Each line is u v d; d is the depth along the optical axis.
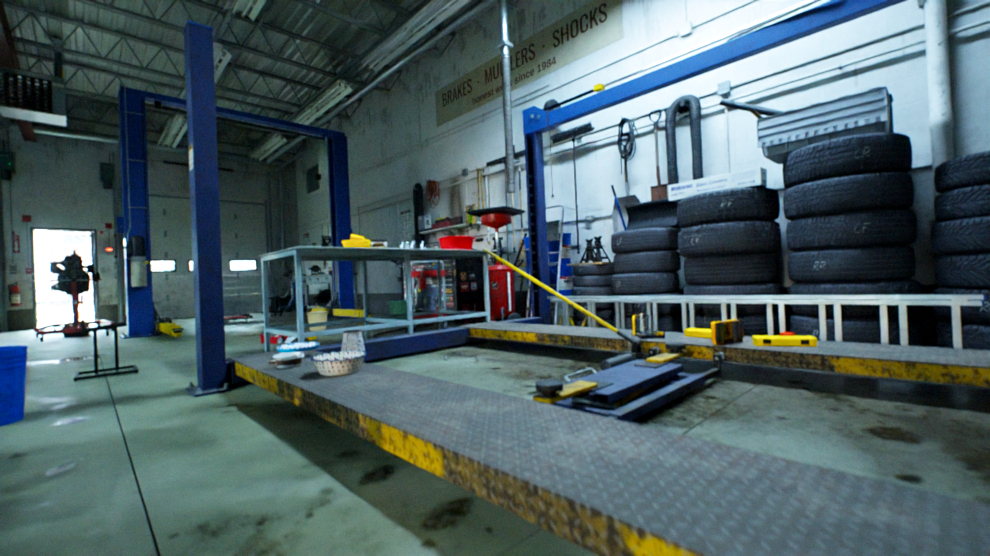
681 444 1.092
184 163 10.564
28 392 2.865
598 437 1.164
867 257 2.858
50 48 6.195
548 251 5.295
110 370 3.513
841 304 2.932
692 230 3.653
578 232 5.313
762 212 3.416
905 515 0.745
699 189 3.749
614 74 5.041
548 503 0.890
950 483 1.182
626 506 0.813
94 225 9.484
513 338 3.641
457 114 7.124
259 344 4.849
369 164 9.331
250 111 9.894
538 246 4.839
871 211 2.861
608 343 2.982
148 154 10.173
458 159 7.147
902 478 1.221
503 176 6.402
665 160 4.632
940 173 2.796
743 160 4.090
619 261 4.250
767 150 3.365
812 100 3.695
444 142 7.407
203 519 1.166
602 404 1.851
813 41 3.678
